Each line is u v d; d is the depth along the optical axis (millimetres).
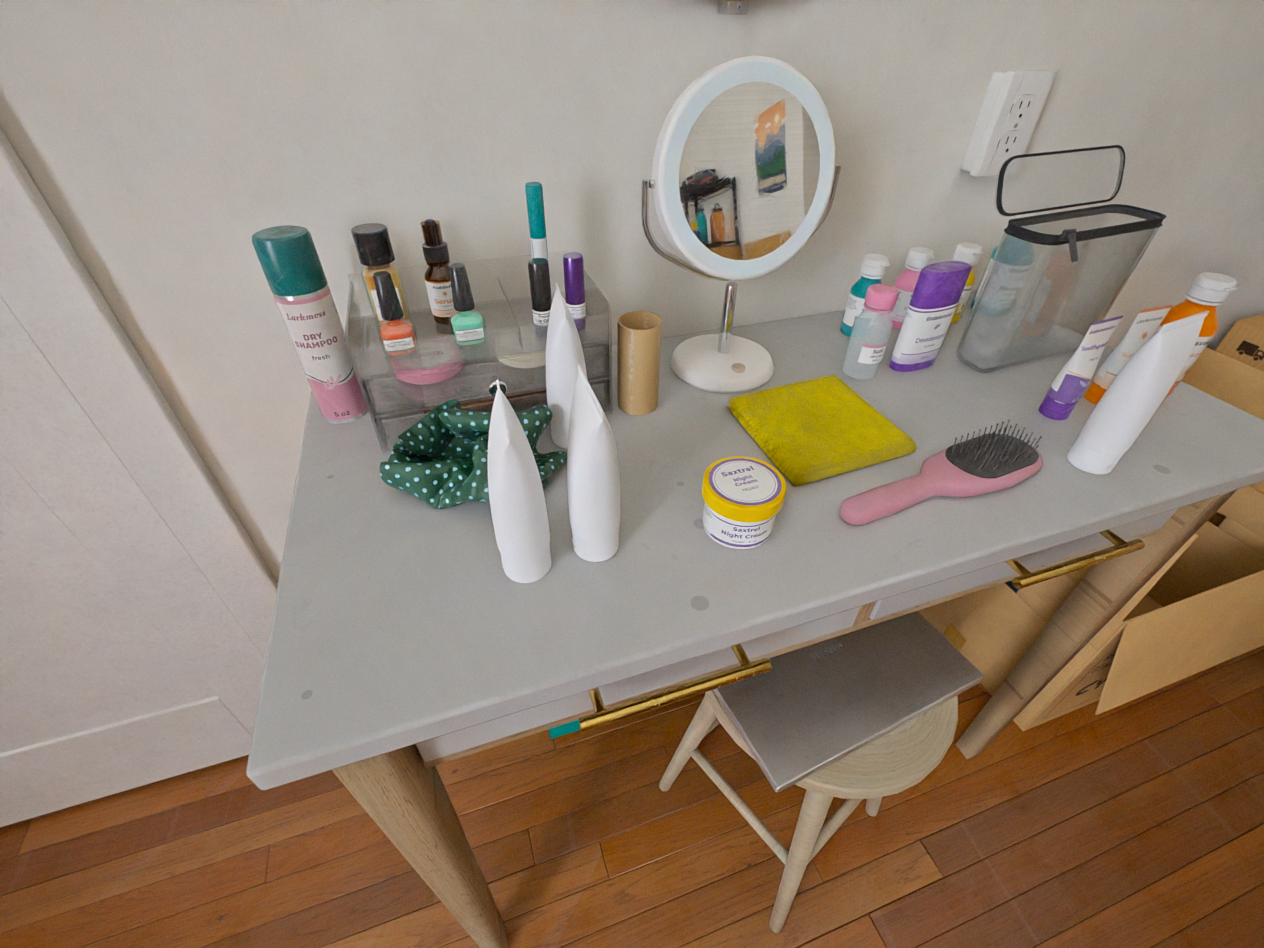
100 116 476
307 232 506
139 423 617
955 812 1000
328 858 940
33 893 900
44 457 625
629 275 716
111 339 561
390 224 594
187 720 947
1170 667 984
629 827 978
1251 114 888
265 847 951
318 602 425
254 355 630
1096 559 562
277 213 557
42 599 735
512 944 856
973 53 684
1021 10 671
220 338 608
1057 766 1061
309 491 521
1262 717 1137
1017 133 732
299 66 497
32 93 455
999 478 516
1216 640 1001
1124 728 1118
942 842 964
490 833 969
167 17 453
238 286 584
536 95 566
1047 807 1007
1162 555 696
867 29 629
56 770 920
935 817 993
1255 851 957
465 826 977
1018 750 1084
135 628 808
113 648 817
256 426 679
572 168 618
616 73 577
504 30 527
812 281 812
